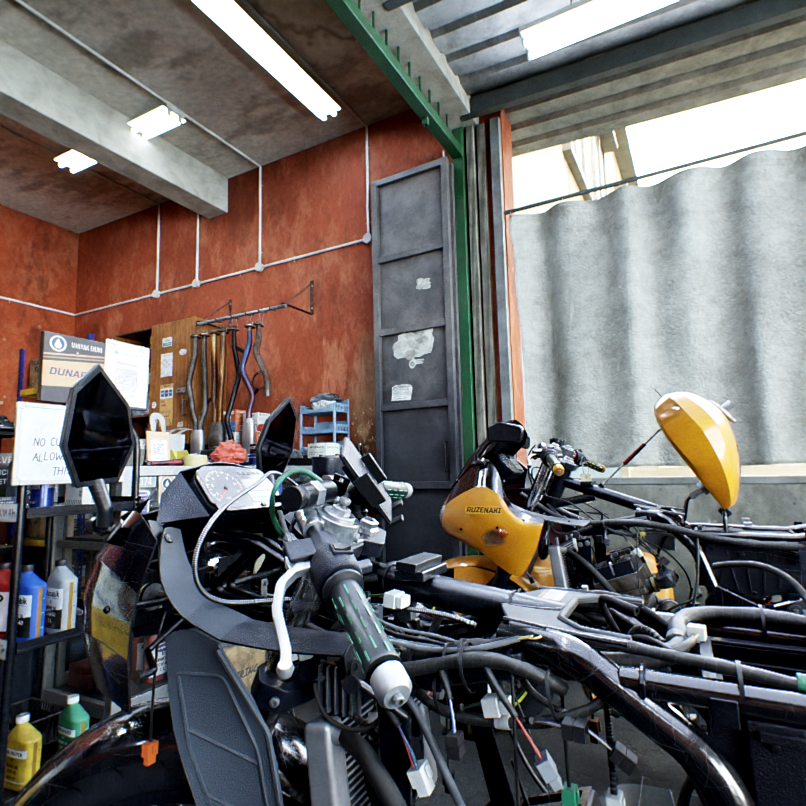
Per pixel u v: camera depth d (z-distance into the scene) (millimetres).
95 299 5258
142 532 776
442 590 734
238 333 4299
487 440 2027
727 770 484
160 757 785
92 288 5299
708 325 2771
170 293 4740
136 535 779
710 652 626
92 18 2965
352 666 592
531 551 1772
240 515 905
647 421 2819
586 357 3028
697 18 2753
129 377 1977
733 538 1599
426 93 3133
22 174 4435
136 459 2005
